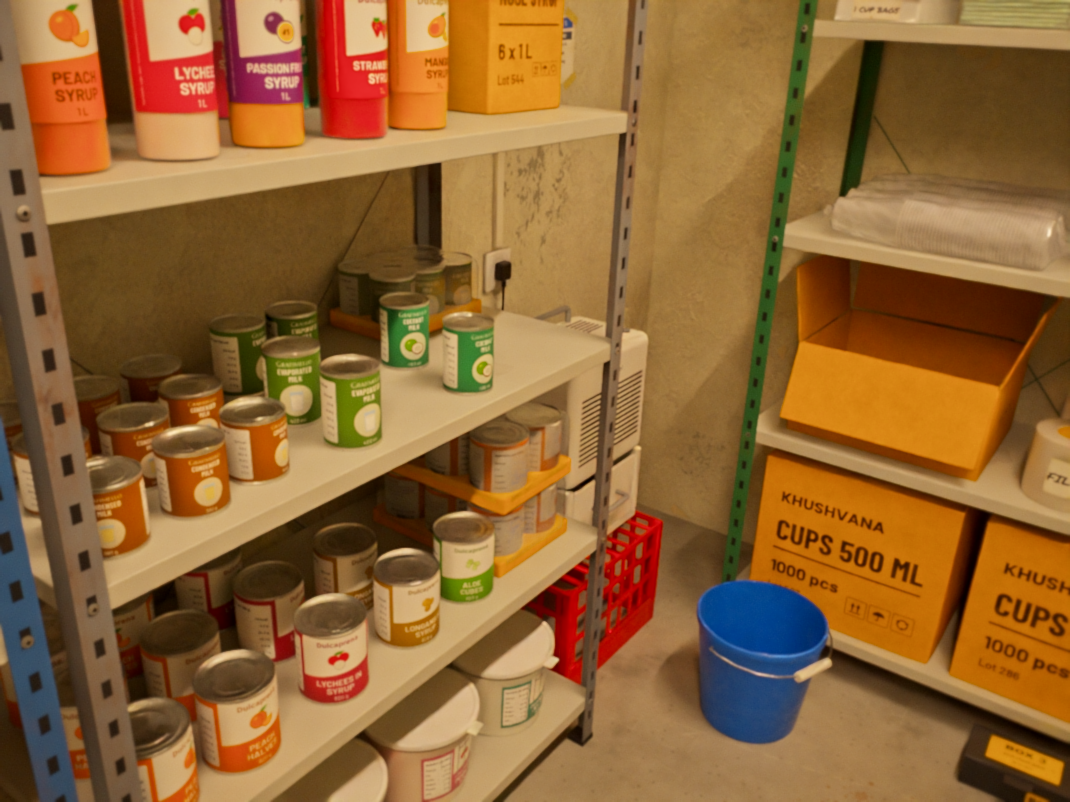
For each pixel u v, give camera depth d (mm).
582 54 2102
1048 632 1859
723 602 2093
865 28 1709
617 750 1947
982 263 1735
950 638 2138
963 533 1949
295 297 1606
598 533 1756
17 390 819
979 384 1826
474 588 1542
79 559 878
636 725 2016
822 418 1987
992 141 2044
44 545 977
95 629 912
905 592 2016
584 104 2159
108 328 1339
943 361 2182
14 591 833
